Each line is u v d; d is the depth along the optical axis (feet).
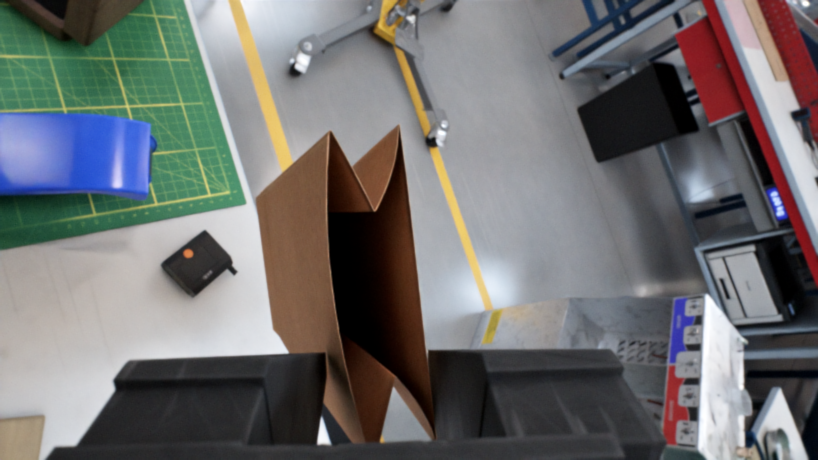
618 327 5.183
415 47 5.426
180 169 1.456
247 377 0.247
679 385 3.825
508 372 0.257
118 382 0.243
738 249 7.482
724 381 3.948
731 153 7.165
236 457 0.196
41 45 1.311
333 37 5.461
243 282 1.492
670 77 8.731
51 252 1.209
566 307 5.064
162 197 1.402
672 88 8.744
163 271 1.359
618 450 0.203
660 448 0.224
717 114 7.196
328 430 4.514
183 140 1.485
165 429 0.222
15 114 1.059
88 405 1.173
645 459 0.227
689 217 9.841
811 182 7.128
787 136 6.952
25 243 1.174
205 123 1.544
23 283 1.159
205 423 0.226
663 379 4.232
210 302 1.416
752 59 6.885
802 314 7.477
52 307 1.181
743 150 7.039
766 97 6.783
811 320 7.138
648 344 4.944
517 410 0.238
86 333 1.209
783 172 6.656
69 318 1.196
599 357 0.268
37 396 1.119
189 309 1.375
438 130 6.159
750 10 7.685
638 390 4.582
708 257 7.848
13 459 1.032
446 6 7.268
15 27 1.284
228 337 1.421
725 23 6.784
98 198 1.298
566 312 5.026
